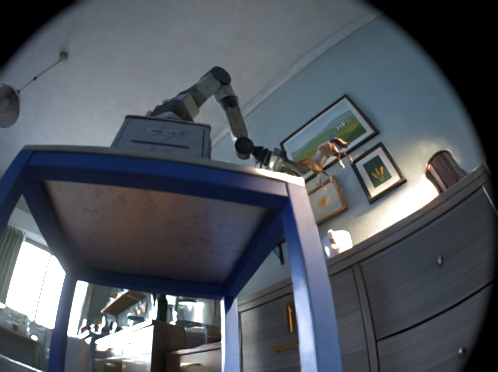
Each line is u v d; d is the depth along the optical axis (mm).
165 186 337
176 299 1201
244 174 360
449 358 228
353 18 1155
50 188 367
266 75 1762
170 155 345
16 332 1863
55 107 1815
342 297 463
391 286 383
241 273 552
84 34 1267
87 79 1654
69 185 366
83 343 1401
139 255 553
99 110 1954
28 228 2773
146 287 622
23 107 1694
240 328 656
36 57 1287
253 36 1461
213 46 1545
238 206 424
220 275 634
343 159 1079
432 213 346
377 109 967
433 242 333
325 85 1350
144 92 1867
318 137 1255
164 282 642
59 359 450
